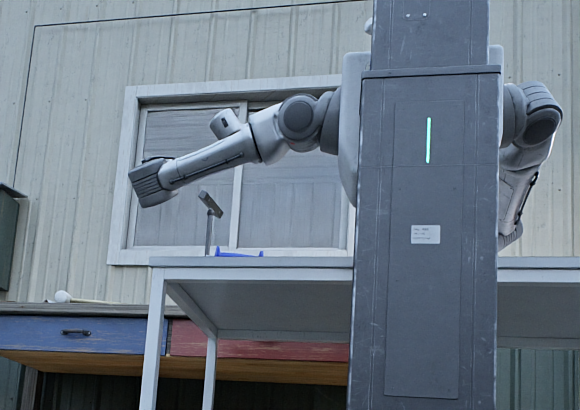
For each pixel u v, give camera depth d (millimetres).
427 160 1057
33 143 3613
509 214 1528
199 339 2564
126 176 3431
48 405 3330
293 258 1617
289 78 3331
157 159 1477
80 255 3436
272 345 2499
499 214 1541
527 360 2888
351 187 1286
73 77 3632
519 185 1429
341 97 1256
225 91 3394
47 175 3549
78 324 2683
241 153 1390
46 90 3654
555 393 2842
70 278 3405
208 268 1672
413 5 1126
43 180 3538
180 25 3545
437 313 1013
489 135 1047
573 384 2822
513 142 1313
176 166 1454
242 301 1974
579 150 2994
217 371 2852
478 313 1004
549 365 2865
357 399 1017
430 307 1017
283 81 3335
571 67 3055
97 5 3677
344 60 1264
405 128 1073
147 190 1484
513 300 1754
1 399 3391
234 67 3433
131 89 3514
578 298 1693
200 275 1674
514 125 1249
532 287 1634
